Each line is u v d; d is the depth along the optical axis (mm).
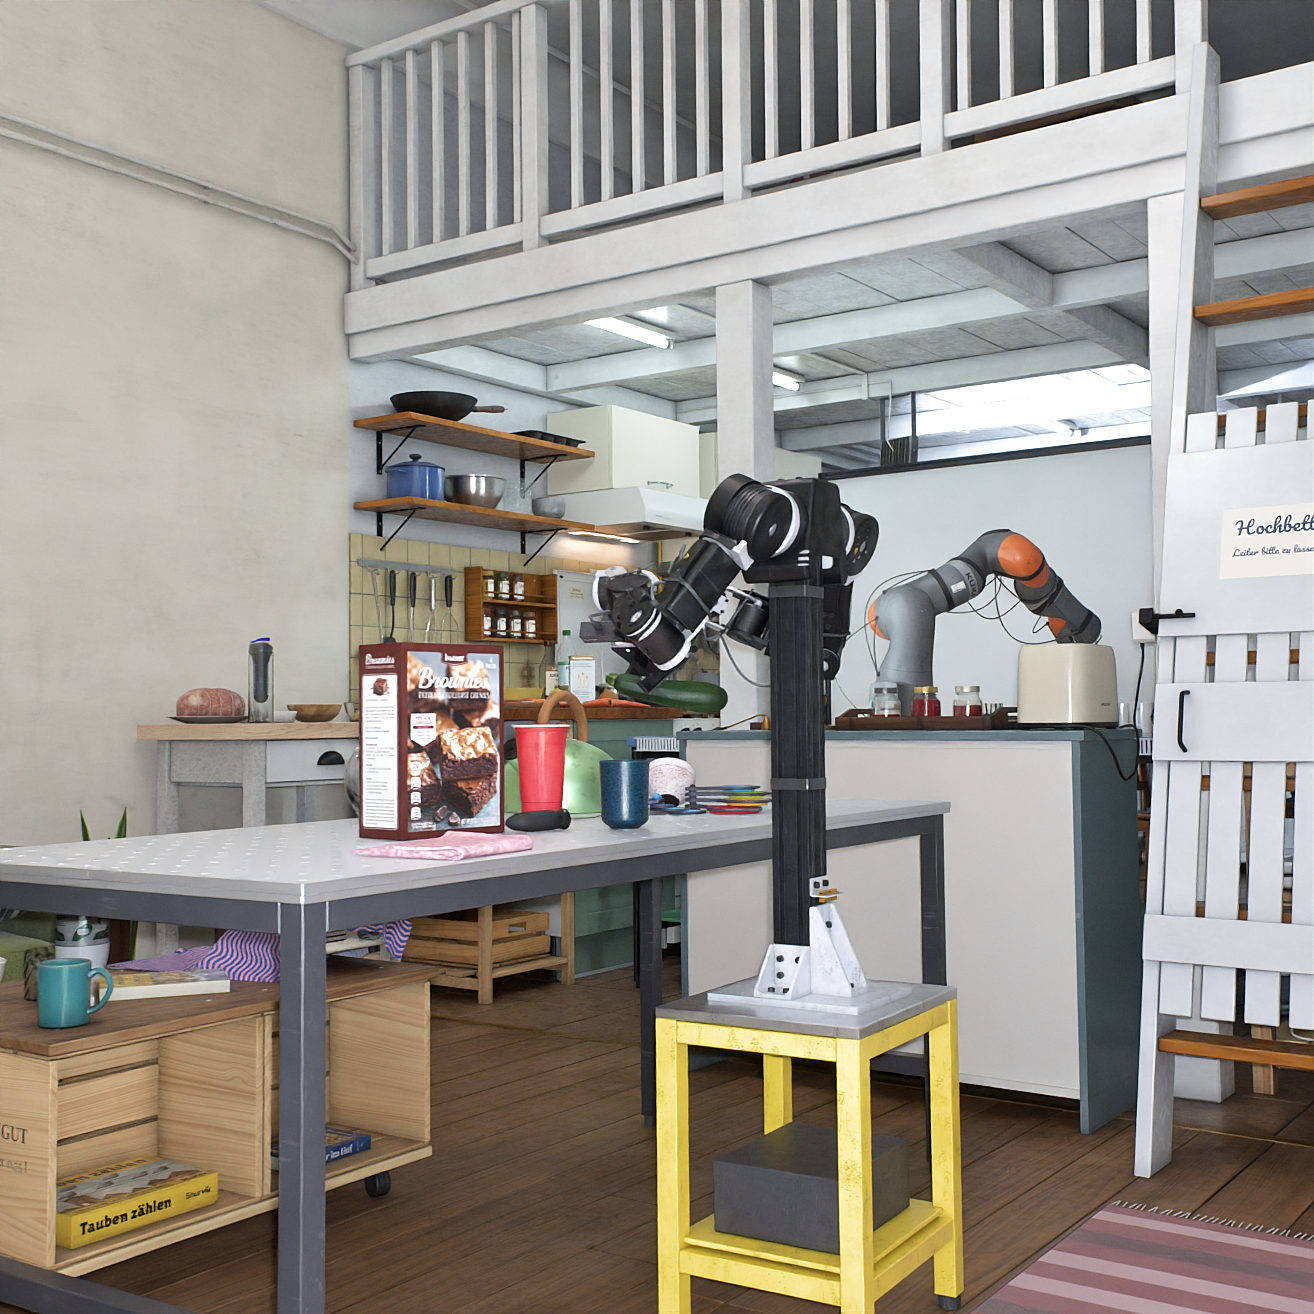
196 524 4768
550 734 2604
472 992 5086
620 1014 4682
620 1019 4605
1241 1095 3658
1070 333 5629
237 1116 2649
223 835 2368
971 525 5869
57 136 4393
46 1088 2320
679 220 4489
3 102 4299
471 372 5703
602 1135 3338
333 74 5290
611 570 2353
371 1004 3034
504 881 1954
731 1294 2422
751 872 3837
